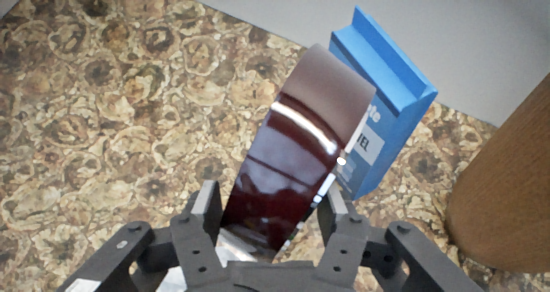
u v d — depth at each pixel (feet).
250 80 1.267
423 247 0.293
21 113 1.244
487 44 0.969
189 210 0.380
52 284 1.063
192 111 1.233
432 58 1.088
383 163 0.918
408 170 1.151
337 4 1.090
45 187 1.158
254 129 1.207
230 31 1.335
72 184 1.159
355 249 0.263
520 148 0.670
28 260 1.086
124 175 1.165
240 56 1.299
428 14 0.979
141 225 0.321
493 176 0.764
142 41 1.329
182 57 1.303
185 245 0.266
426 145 1.177
